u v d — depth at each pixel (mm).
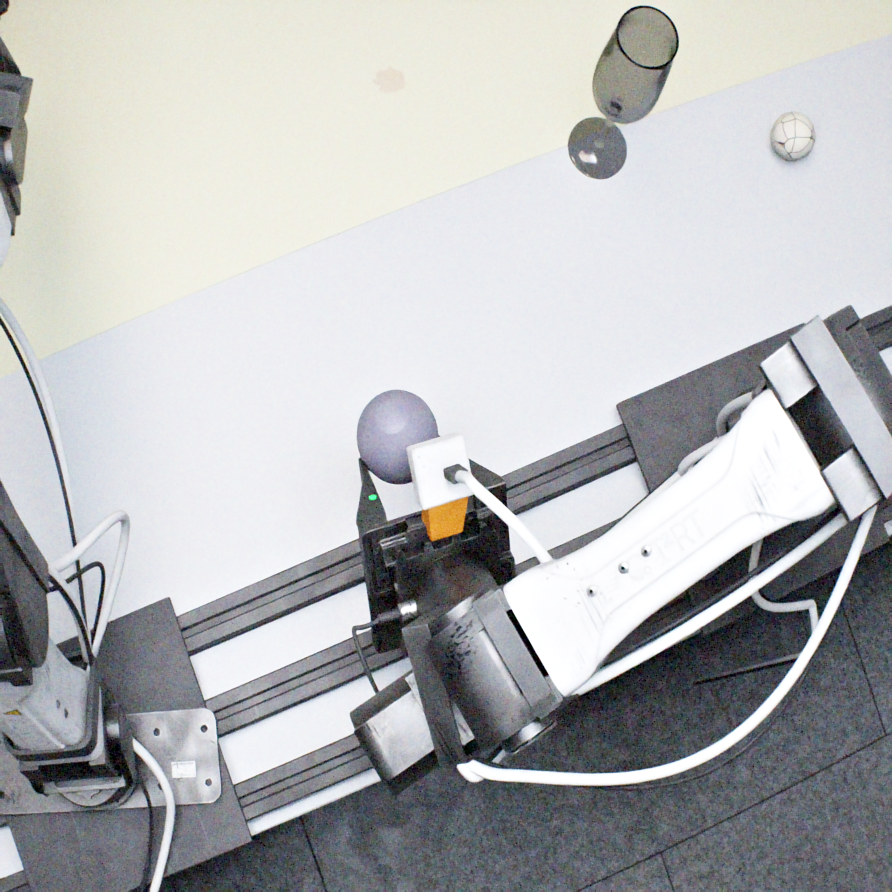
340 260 1146
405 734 761
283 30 1185
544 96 1190
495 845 1803
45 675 757
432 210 1161
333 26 1189
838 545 1092
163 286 1128
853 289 1178
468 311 1145
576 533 1114
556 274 1158
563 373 1141
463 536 859
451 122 1178
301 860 1779
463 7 1202
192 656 1071
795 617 1897
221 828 1010
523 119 1184
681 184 1184
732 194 1187
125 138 1153
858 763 1861
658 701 1859
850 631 1900
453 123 1178
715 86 1206
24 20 1170
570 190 1175
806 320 1168
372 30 1191
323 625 1084
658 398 1105
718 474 664
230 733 1055
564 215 1169
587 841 1813
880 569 1921
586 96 1193
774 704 785
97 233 1133
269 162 1158
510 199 1168
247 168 1155
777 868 1823
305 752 1062
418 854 1793
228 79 1171
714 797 1837
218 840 1008
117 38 1172
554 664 693
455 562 849
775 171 1195
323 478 1108
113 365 1113
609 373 1144
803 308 1170
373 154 1166
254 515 1097
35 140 1147
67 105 1155
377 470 902
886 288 1181
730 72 1211
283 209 1150
